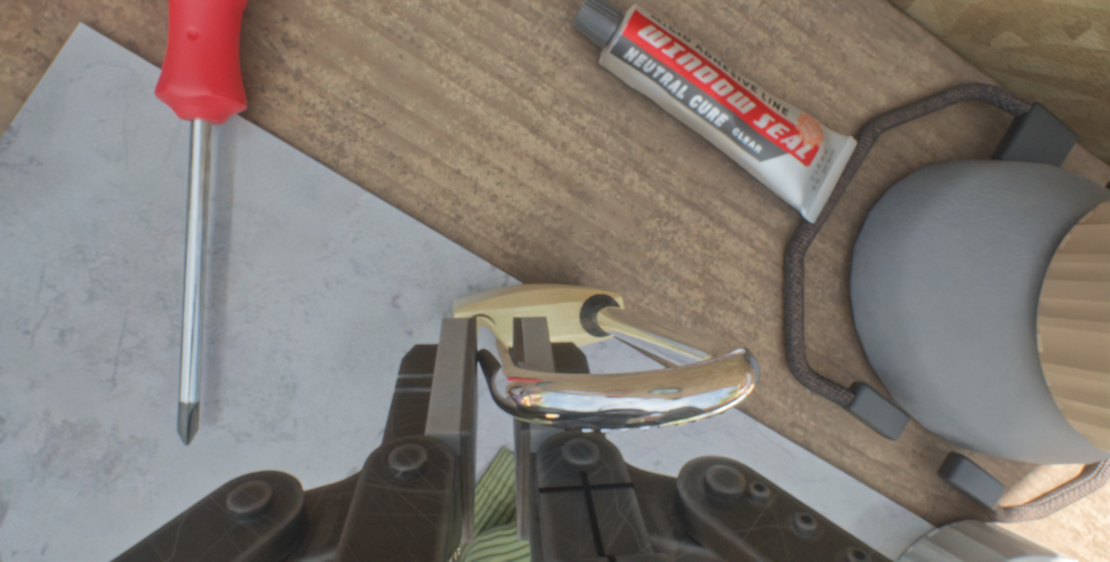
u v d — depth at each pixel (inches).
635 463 9.08
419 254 8.54
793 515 3.07
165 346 8.01
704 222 9.39
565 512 3.04
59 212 7.79
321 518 3.20
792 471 9.51
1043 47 9.24
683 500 3.15
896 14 9.93
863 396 8.99
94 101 7.85
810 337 9.70
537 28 8.95
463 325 4.69
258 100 8.31
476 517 8.55
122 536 7.93
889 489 9.95
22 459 7.73
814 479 9.57
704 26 9.38
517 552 7.96
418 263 8.54
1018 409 8.26
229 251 8.13
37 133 7.74
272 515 2.96
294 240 8.27
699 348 4.19
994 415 8.51
